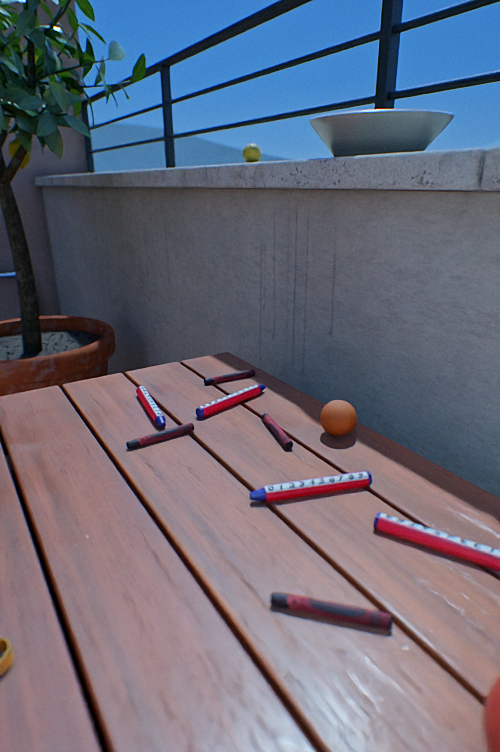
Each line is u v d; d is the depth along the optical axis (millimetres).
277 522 438
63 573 383
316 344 826
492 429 577
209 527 432
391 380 698
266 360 970
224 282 1050
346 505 460
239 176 868
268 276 906
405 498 470
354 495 475
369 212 670
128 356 1745
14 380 1222
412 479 500
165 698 289
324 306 789
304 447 570
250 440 577
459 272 573
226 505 462
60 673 305
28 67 1069
